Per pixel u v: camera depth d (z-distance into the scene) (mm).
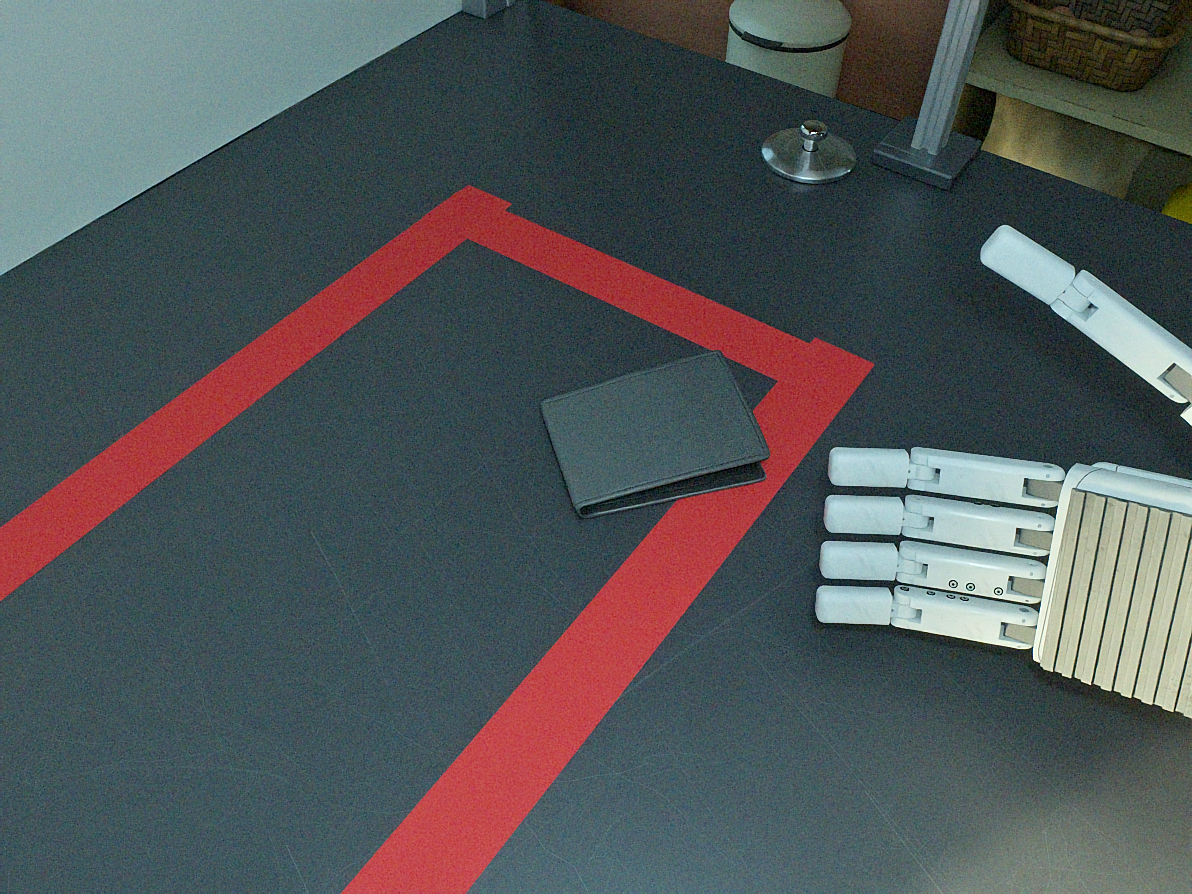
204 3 661
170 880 384
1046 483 372
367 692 439
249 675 444
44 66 591
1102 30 1366
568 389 564
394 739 425
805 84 1874
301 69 756
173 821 400
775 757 421
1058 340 595
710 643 457
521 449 534
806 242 656
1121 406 559
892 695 440
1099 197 695
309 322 600
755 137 740
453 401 557
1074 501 356
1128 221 676
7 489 513
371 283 624
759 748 423
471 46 830
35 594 470
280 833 397
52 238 646
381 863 390
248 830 398
